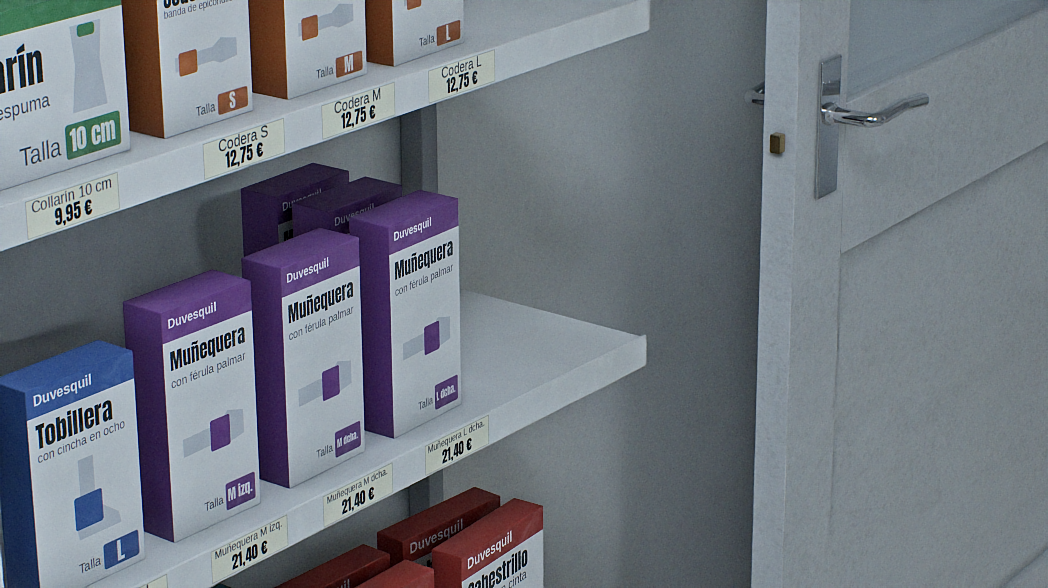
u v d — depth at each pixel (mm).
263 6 2067
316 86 2106
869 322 2903
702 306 3195
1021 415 3321
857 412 2924
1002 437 3284
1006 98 3054
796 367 2749
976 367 3173
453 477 2850
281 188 2321
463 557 2403
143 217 2348
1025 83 3091
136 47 1968
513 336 2525
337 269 2177
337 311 2188
